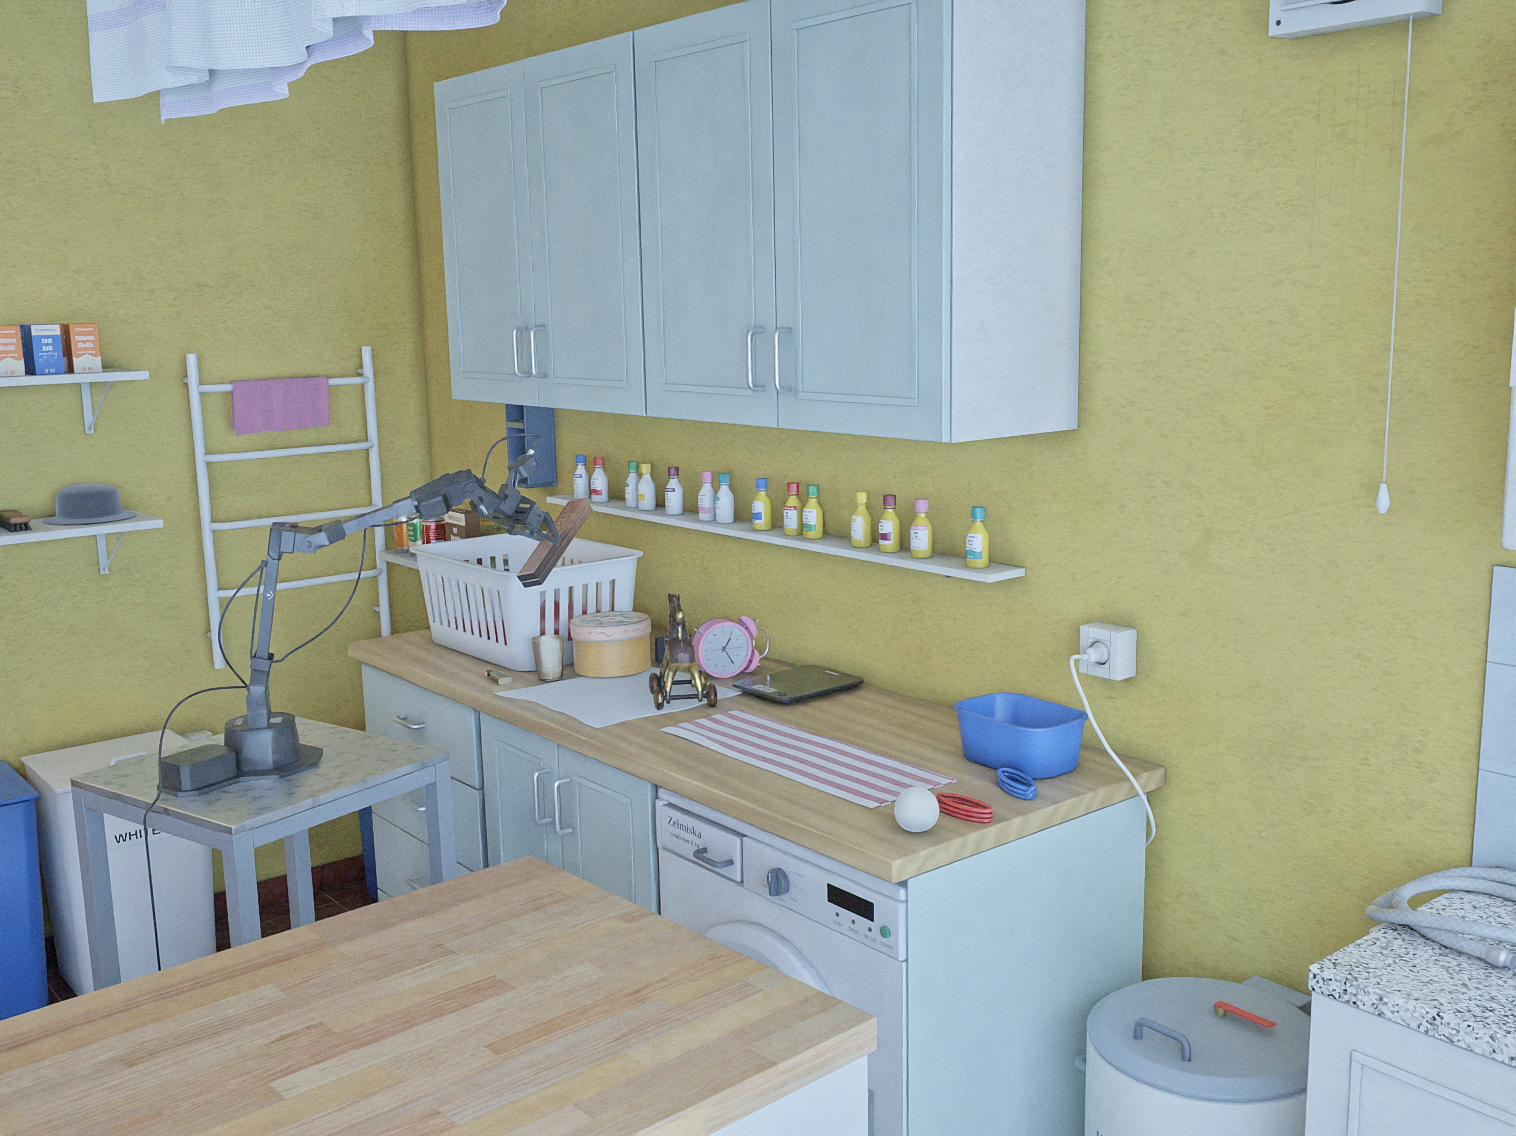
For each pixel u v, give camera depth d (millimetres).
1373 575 2105
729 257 2629
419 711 3224
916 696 2870
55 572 3739
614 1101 1401
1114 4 2314
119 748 3762
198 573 3965
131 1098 1424
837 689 2911
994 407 2343
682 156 2696
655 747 2588
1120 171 2346
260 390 3899
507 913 1833
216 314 3905
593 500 3551
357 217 4111
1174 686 2397
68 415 3710
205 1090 1436
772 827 2253
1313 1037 1749
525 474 2790
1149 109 2290
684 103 2670
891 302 2330
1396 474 2059
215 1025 1565
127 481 3820
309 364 4081
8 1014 3471
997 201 2286
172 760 2593
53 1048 1523
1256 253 2181
